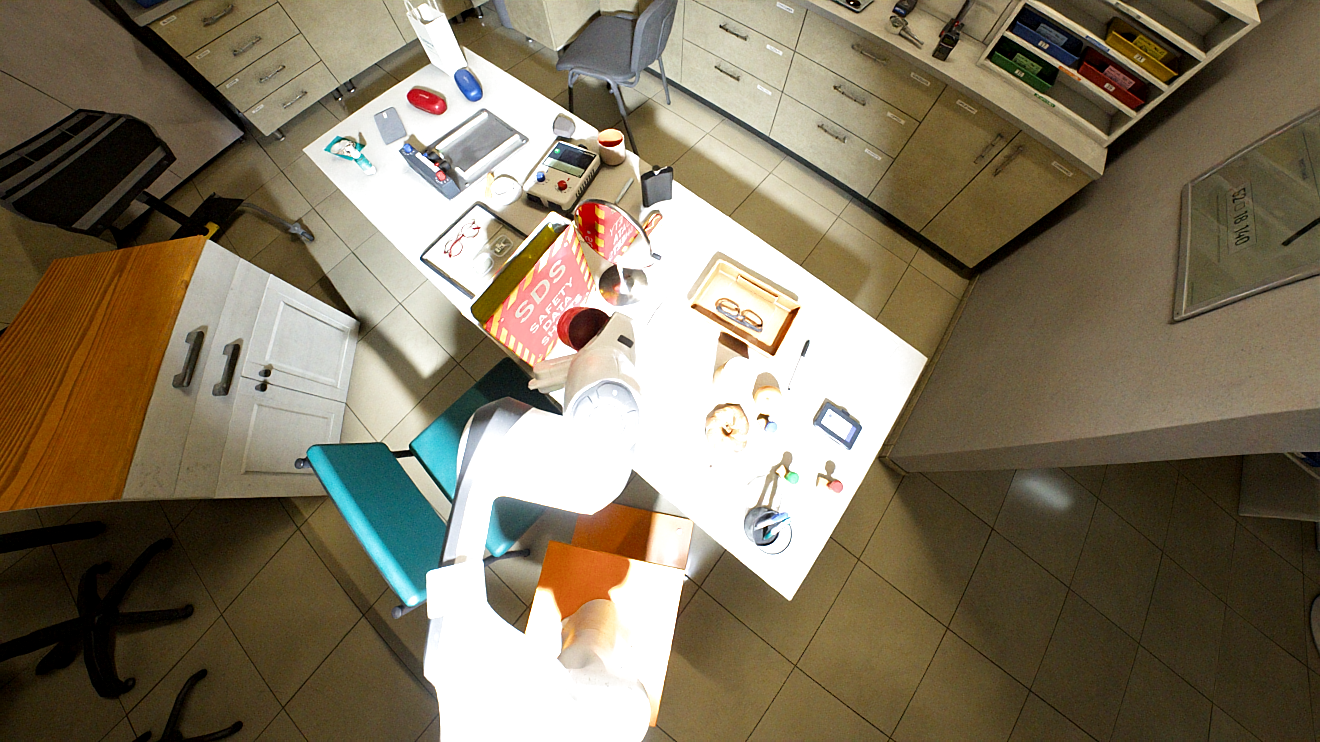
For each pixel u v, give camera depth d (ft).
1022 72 4.316
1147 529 5.142
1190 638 4.543
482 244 3.487
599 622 2.543
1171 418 1.982
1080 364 3.014
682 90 7.898
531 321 2.654
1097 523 5.160
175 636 3.872
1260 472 5.290
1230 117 2.720
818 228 6.817
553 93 7.724
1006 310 4.814
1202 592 4.791
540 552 4.699
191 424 3.060
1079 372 2.970
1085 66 3.816
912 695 4.285
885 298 6.373
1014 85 4.456
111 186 3.675
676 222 3.742
